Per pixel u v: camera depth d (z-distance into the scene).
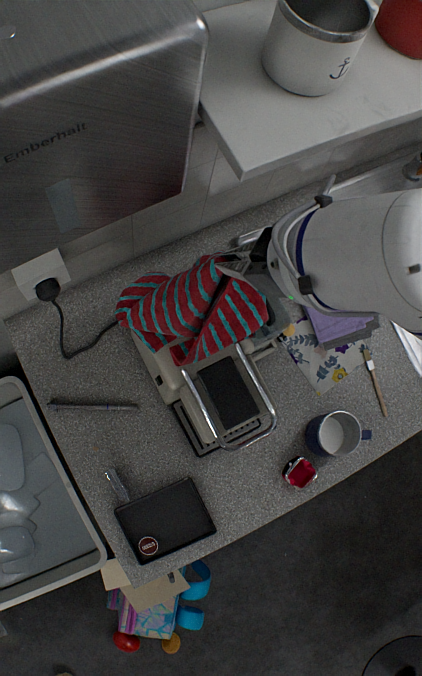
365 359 1.133
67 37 0.348
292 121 0.493
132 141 0.472
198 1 0.502
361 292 0.428
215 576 1.851
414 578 1.912
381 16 0.516
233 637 1.799
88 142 0.438
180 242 1.156
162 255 1.145
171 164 0.552
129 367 1.085
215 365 0.838
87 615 1.766
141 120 0.446
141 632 1.428
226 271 0.650
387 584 1.898
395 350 1.152
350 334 1.142
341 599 1.870
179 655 1.763
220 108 0.488
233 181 1.002
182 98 0.443
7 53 0.341
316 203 0.477
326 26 0.490
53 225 0.549
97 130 0.428
